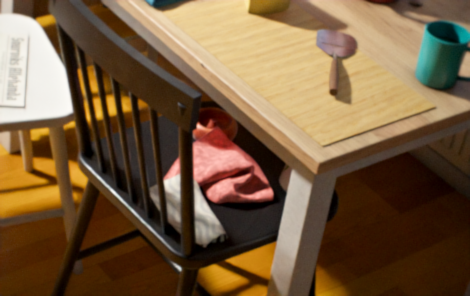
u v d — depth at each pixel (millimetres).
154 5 2029
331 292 2579
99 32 1782
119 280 2513
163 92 1702
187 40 1953
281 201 2094
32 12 2700
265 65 1916
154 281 2527
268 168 2172
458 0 2225
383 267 2677
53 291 2337
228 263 2611
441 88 1932
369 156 1900
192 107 1668
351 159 1760
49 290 2457
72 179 2783
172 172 2107
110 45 1766
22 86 2274
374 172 2986
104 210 2703
